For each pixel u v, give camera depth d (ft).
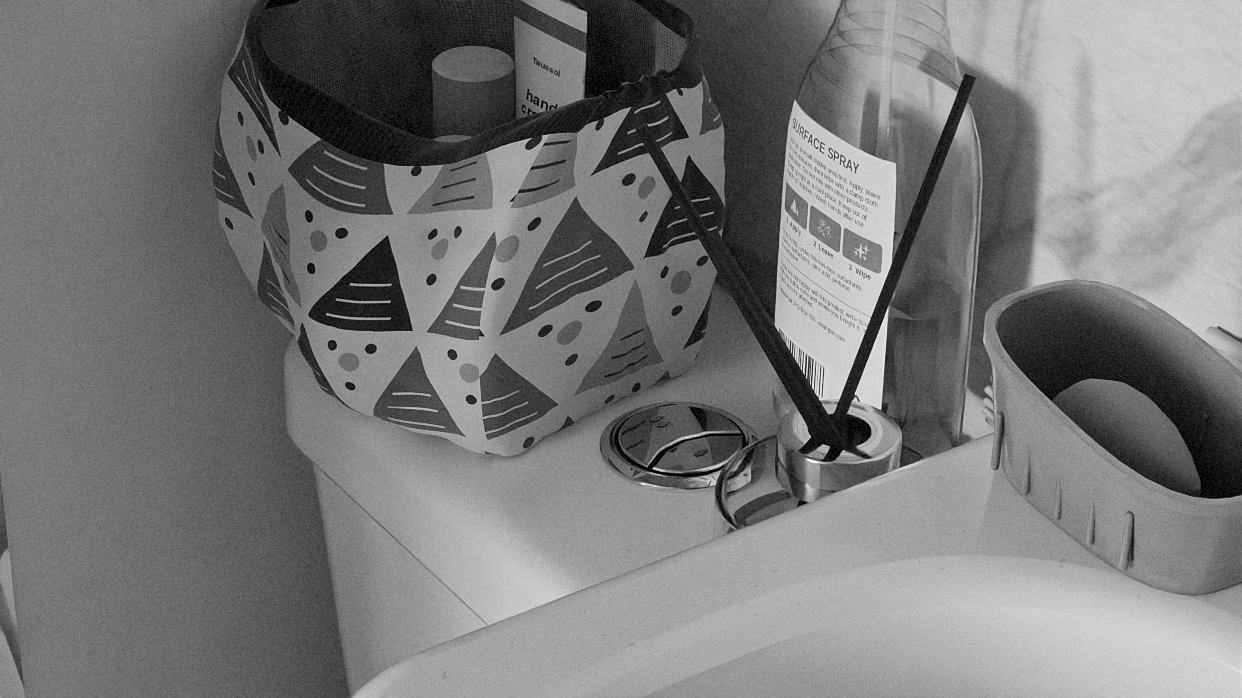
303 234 3.383
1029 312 2.778
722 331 3.654
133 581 3.863
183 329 3.726
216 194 3.548
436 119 3.580
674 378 3.550
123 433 3.743
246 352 3.803
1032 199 3.236
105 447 3.736
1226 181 2.960
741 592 2.605
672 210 3.375
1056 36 3.122
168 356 3.731
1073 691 2.642
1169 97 2.997
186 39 3.533
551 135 3.177
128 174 3.571
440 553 3.360
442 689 2.471
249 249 3.549
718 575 2.628
